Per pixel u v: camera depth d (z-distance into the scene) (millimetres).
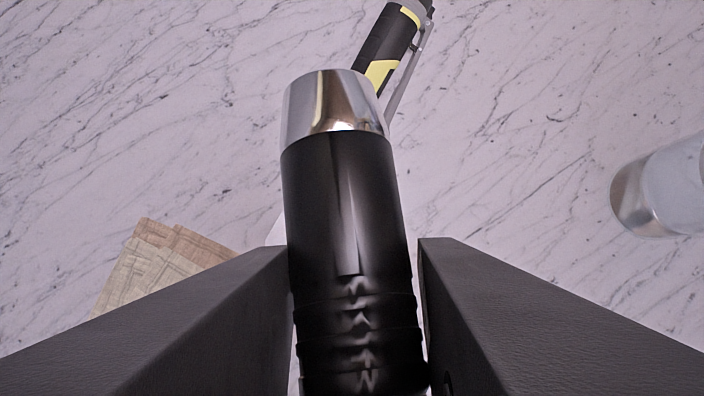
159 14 382
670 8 387
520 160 367
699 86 377
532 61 379
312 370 85
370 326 84
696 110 374
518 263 355
